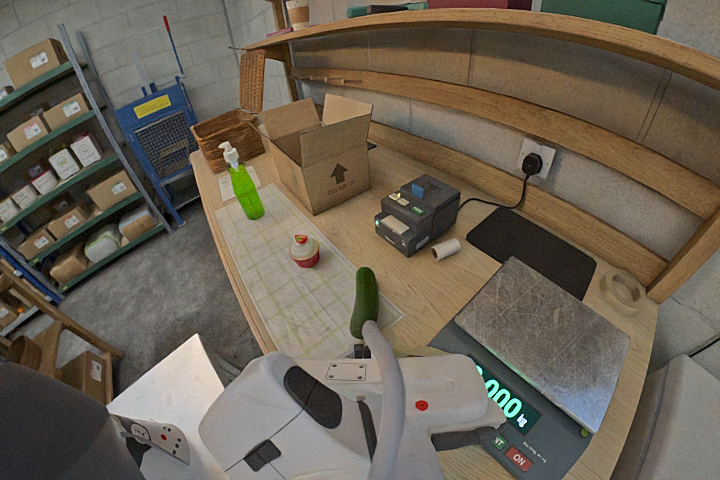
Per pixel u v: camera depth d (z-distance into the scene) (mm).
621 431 251
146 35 1360
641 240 437
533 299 360
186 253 1844
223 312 1439
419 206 518
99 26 1041
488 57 525
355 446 80
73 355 1083
